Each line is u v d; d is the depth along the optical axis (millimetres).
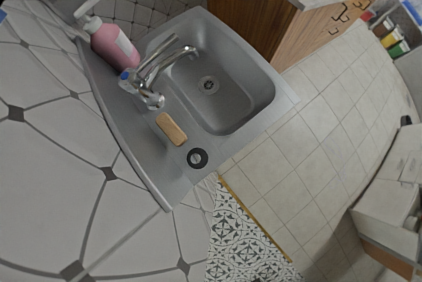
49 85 90
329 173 1186
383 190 892
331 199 1178
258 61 347
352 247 1157
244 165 1187
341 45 1237
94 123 153
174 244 146
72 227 60
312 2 307
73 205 71
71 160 90
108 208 102
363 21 1270
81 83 162
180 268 121
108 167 136
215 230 1168
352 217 1144
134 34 586
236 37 350
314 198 1178
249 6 487
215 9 669
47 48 92
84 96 157
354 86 1218
